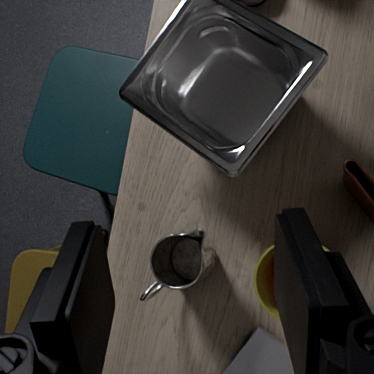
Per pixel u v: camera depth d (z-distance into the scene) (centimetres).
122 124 95.0
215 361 55.4
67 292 9.6
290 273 10.3
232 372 53.5
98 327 11.2
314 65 45.2
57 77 101.6
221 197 57.2
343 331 8.7
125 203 61.5
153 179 60.5
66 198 150.9
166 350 57.5
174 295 57.9
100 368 11.1
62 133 99.6
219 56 59.0
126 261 60.5
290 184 54.6
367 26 53.6
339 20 54.7
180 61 55.2
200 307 56.6
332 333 8.7
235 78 58.1
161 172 60.2
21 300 98.6
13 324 98.7
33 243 153.3
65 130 99.5
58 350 9.0
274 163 55.5
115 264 61.0
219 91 58.6
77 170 97.4
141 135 61.7
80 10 156.9
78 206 149.1
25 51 162.8
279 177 55.1
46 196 153.6
